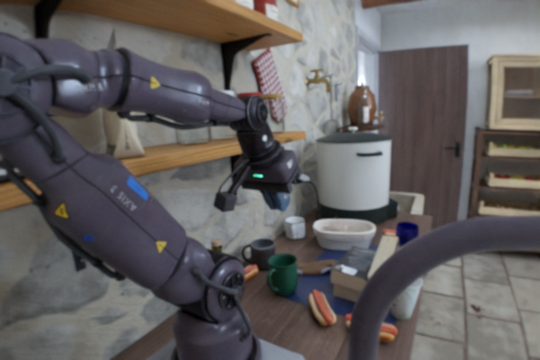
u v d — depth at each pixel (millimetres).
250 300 865
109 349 644
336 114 1905
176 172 794
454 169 2793
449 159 2797
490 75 2480
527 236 185
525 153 2322
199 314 336
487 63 2579
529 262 2439
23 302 483
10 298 462
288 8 1256
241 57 1000
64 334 552
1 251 450
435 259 201
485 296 2061
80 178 211
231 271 352
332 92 1810
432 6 2656
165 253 277
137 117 278
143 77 250
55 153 190
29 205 491
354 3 2114
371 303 219
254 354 392
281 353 423
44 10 450
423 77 2750
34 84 165
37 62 168
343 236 1122
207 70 865
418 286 700
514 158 2365
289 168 450
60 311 545
